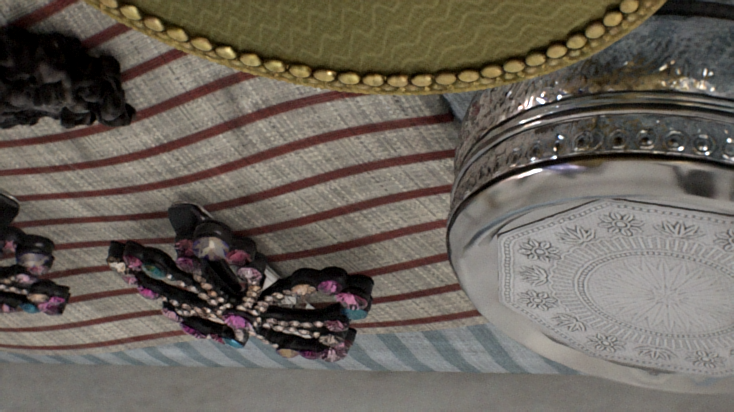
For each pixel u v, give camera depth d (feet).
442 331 1.236
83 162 1.118
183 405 2.101
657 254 0.799
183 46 0.658
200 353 1.413
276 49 0.649
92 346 1.453
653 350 0.900
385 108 0.946
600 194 0.748
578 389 1.824
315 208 1.092
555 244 0.815
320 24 0.625
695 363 0.904
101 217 1.195
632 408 1.777
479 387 1.892
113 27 0.944
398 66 0.640
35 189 1.179
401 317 1.220
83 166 1.124
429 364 1.309
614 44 0.774
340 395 1.985
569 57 0.603
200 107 1.005
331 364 1.367
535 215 0.794
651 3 0.560
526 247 0.825
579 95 0.774
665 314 0.857
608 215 0.775
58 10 0.942
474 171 0.817
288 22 0.629
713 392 0.920
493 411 1.863
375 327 1.250
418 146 0.977
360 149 0.999
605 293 0.851
